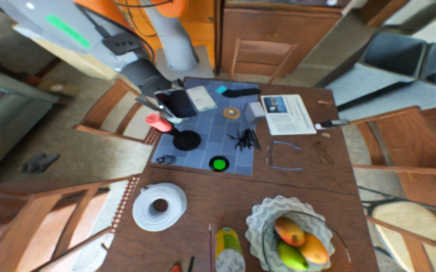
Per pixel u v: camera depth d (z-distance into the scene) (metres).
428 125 0.468
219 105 0.602
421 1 1.851
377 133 1.330
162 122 0.246
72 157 1.236
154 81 0.274
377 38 0.729
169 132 0.301
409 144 0.506
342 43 2.035
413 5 1.904
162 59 0.814
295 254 0.305
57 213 0.662
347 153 0.498
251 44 0.737
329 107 0.596
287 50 0.734
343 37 2.109
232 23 1.073
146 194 0.390
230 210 0.416
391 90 0.647
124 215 0.411
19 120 1.154
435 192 0.810
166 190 0.395
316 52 1.937
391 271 0.869
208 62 0.799
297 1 0.983
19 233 0.355
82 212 0.515
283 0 0.992
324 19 0.963
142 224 0.356
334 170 0.470
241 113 0.581
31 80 1.456
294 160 0.487
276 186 0.447
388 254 0.665
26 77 1.450
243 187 0.446
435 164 0.435
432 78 0.731
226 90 0.634
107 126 1.387
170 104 0.287
